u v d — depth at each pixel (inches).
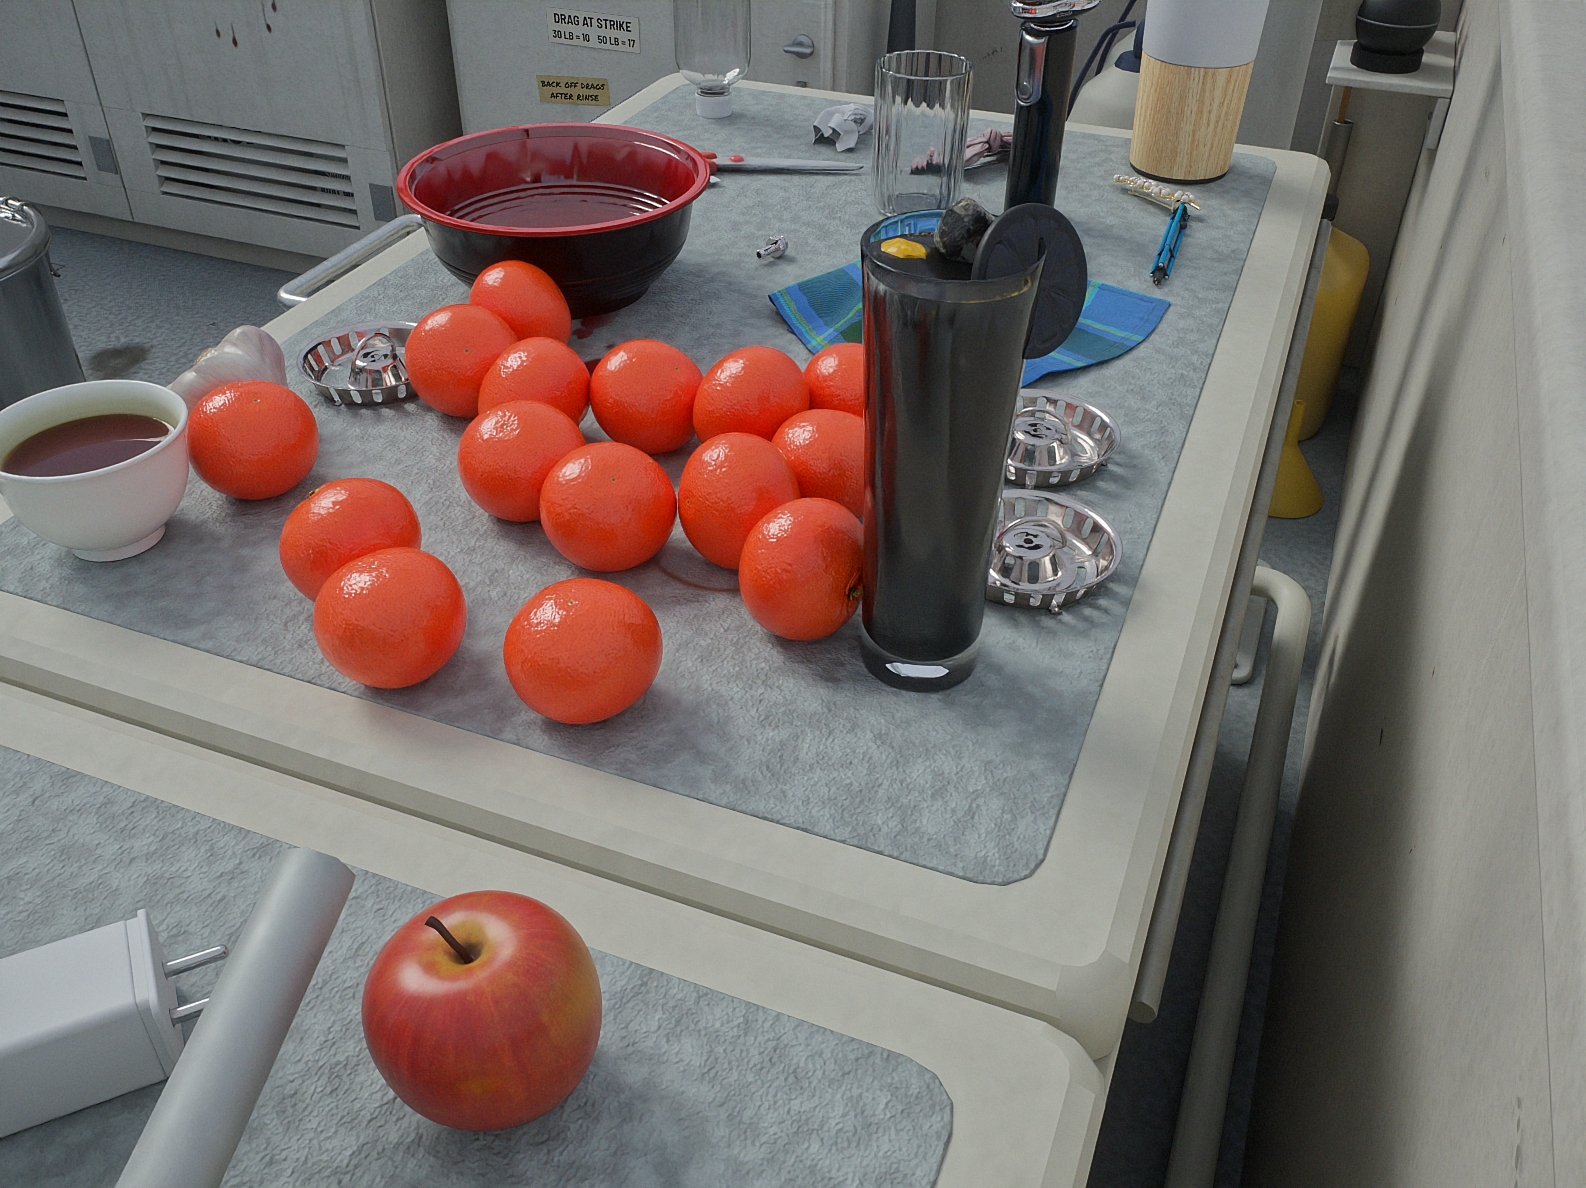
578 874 19.34
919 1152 15.84
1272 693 49.90
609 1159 15.74
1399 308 63.71
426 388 28.34
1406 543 39.13
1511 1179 15.29
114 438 25.19
